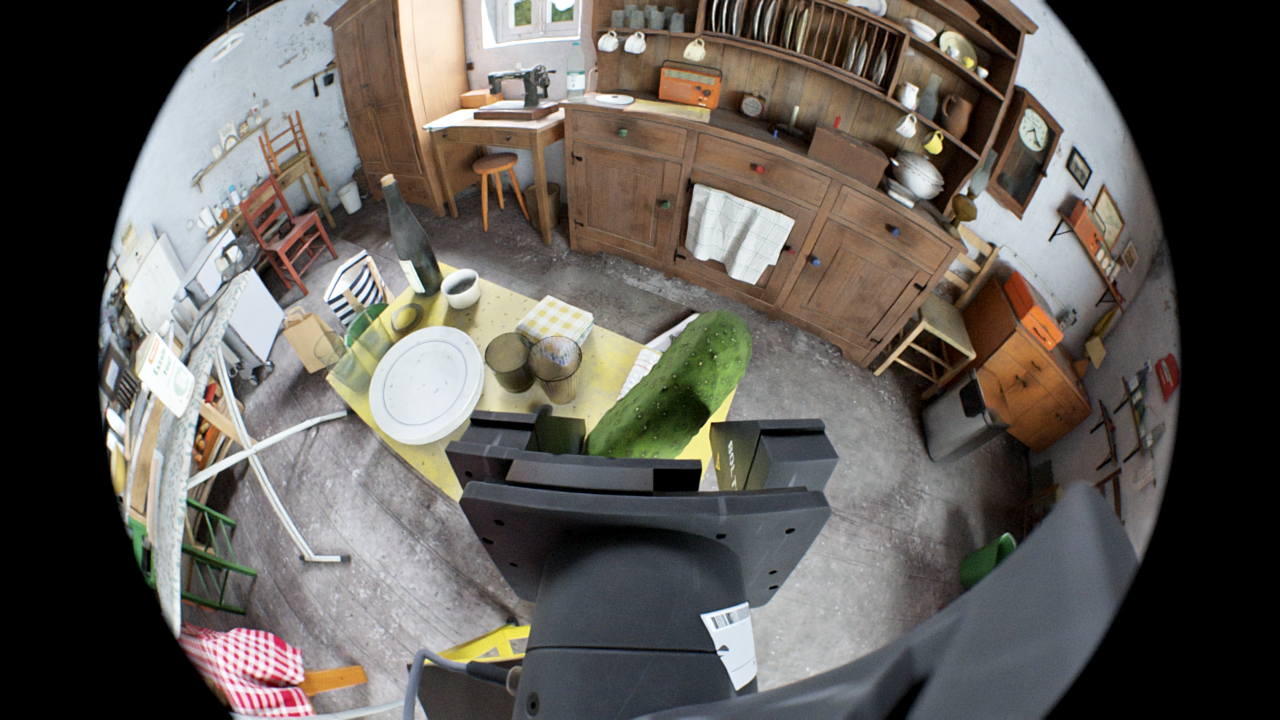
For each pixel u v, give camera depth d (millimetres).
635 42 957
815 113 1118
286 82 928
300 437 1063
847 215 1074
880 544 1044
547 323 603
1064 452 863
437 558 930
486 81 1575
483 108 1399
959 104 613
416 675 57
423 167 1730
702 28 886
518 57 1391
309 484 953
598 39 1042
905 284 1139
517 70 1220
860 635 821
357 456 1085
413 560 904
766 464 99
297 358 1304
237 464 851
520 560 92
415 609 796
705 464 528
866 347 1474
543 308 622
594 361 626
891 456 1284
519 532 83
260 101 786
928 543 1021
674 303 1707
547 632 58
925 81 701
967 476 1209
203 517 541
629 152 1290
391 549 906
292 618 558
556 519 78
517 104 1410
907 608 855
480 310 677
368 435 1147
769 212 1180
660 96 1254
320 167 1889
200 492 501
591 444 184
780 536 80
